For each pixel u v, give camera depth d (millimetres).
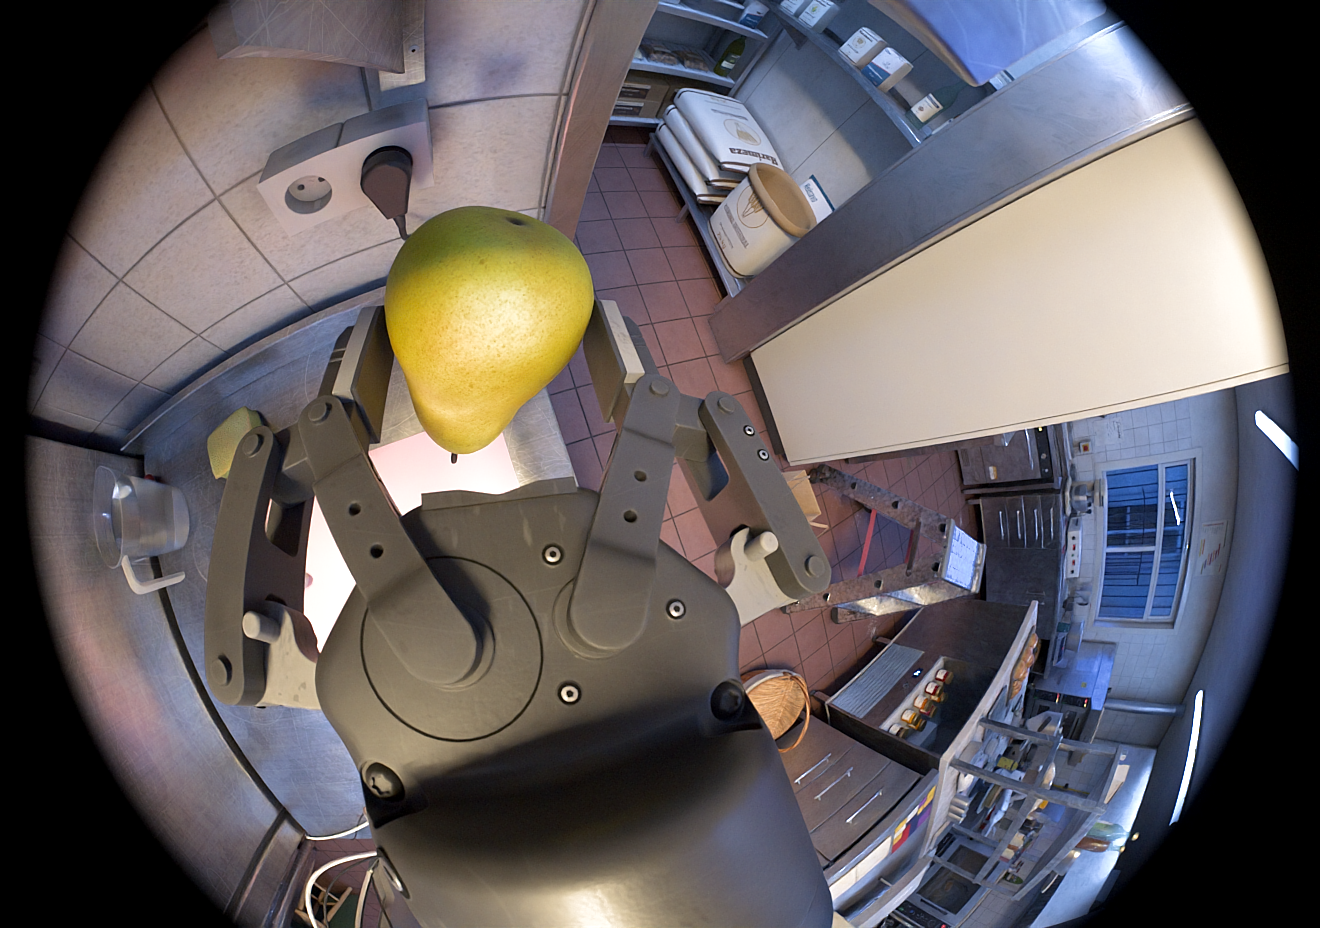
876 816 684
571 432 1314
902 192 616
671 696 53
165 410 154
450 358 77
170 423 173
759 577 79
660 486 69
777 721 1251
